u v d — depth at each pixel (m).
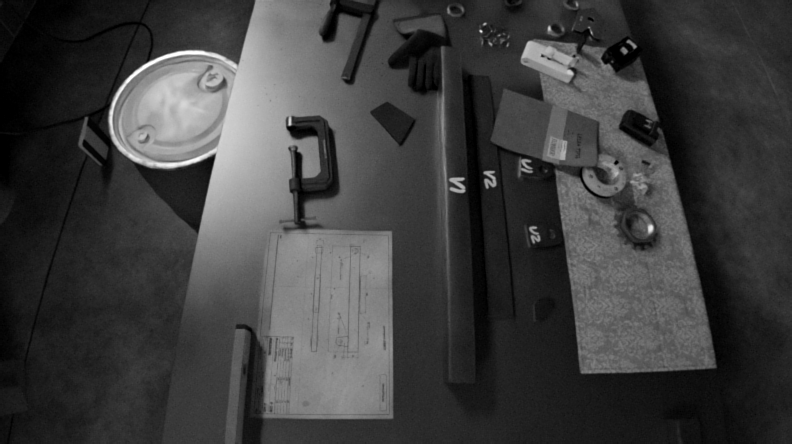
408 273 0.968
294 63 1.184
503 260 0.988
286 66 1.178
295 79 1.161
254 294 0.919
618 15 1.397
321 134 1.065
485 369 0.896
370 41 1.240
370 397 0.854
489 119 1.148
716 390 0.909
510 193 1.073
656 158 1.159
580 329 0.946
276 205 1.007
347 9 1.272
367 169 1.066
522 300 0.964
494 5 1.352
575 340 0.935
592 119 1.188
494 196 1.054
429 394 0.867
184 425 0.800
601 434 0.856
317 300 0.925
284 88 1.146
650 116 1.220
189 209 1.418
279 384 0.849
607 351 0.929
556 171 1.110
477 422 0.851
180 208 1.423
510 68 1.244
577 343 0.932
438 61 1.194
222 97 1.279
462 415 0.855
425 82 1.194
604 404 0.882
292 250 0.966
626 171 1.131
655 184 1.123
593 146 1.130
